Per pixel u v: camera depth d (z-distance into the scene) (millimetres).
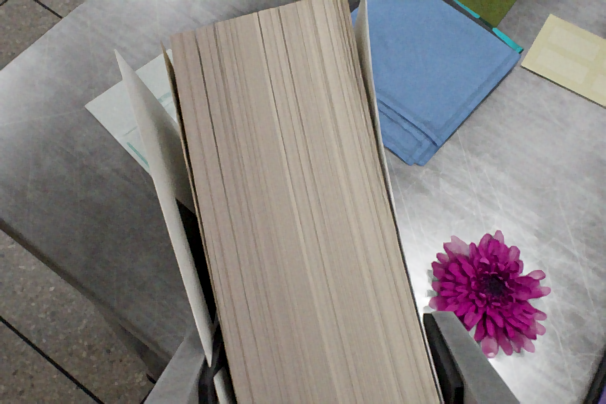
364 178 126
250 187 127
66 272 463
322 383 117
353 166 127
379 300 120
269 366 118
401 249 124
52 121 519
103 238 475
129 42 560
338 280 121
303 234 124
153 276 464
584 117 550
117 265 466
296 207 125
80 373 1299
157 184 130
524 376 446
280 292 121
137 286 460
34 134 513
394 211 124
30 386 1283
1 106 523
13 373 1292
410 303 120
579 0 612
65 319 1348
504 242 492
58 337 1330
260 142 129
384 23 569
